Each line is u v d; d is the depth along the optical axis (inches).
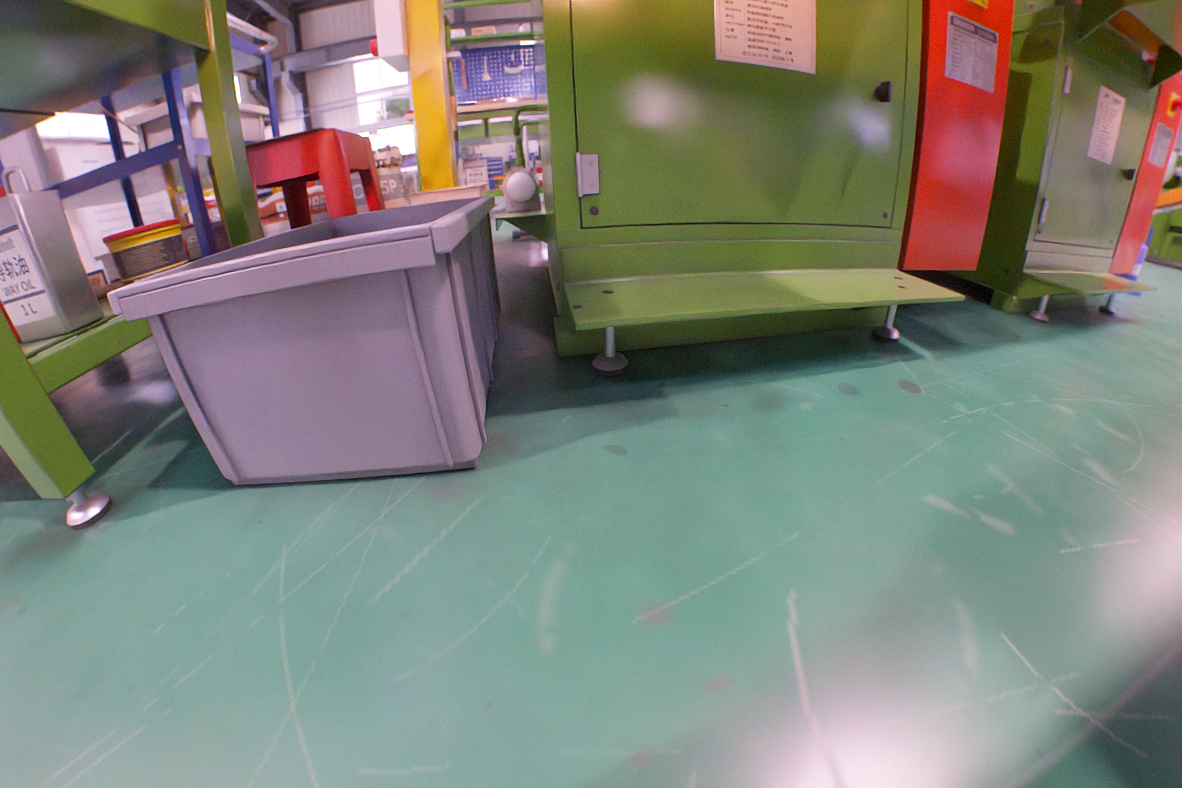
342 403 12.95
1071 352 21.61
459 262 14.99
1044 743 4.65
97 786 3.99
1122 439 12.49
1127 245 29.80
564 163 19.89
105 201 31.20
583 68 17.81
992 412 16.19
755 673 7.93
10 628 6.17
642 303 19.09
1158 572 6.79
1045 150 22.91
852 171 22.06
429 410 13.67
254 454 13.14
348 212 33.03
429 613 9.75
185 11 14.98
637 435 17.15
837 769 5.60
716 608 9.71
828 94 19.71
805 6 17.16
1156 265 74.88
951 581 8.99
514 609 9.99
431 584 10.63
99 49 12.38
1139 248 30.53
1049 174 23.93
